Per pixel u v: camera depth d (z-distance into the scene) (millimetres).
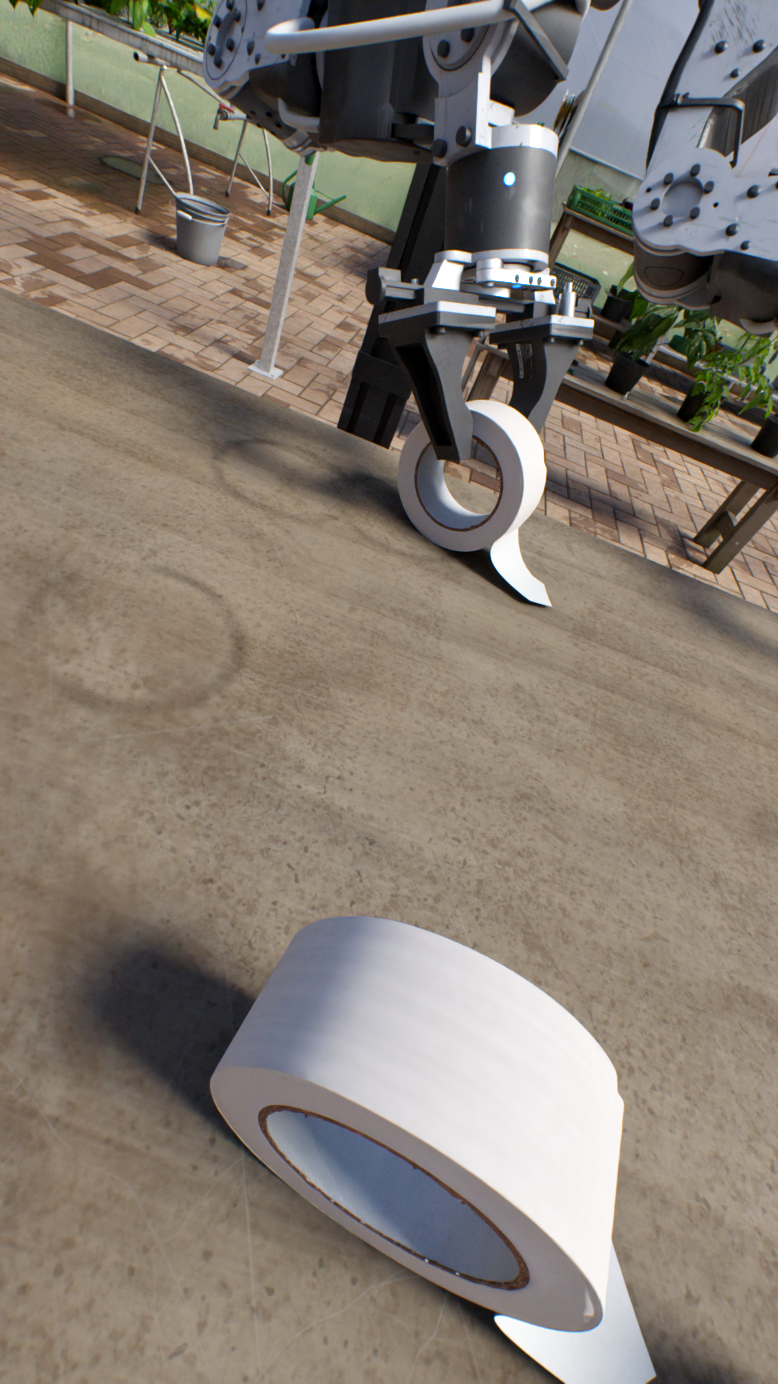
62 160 3841
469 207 314
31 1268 137
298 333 3036
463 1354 149
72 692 242
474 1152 102
